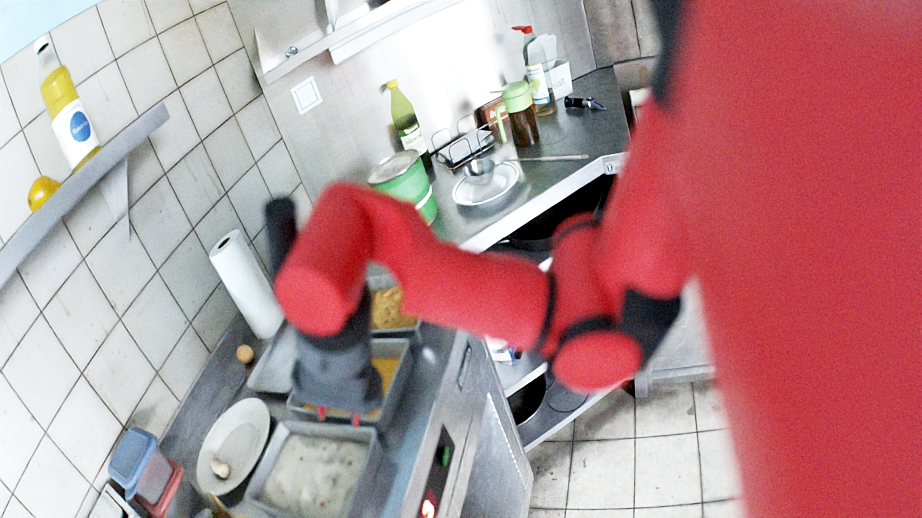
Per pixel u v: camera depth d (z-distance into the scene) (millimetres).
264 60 1079
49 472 477
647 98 247
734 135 76
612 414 1521
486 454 943
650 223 270
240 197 1089
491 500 953
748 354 60
